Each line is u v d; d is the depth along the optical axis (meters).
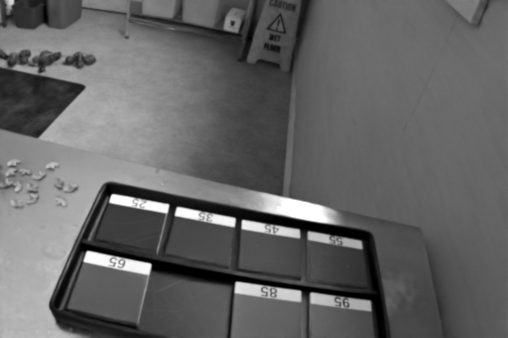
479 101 0.354
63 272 0.253
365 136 0.727
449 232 0.364
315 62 1.649
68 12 2.470
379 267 0.318
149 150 1.704
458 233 0.347
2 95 1.778
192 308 0.269
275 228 0.336
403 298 0.315
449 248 0.356
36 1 2.472
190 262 0.290
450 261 0.348
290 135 1.872
